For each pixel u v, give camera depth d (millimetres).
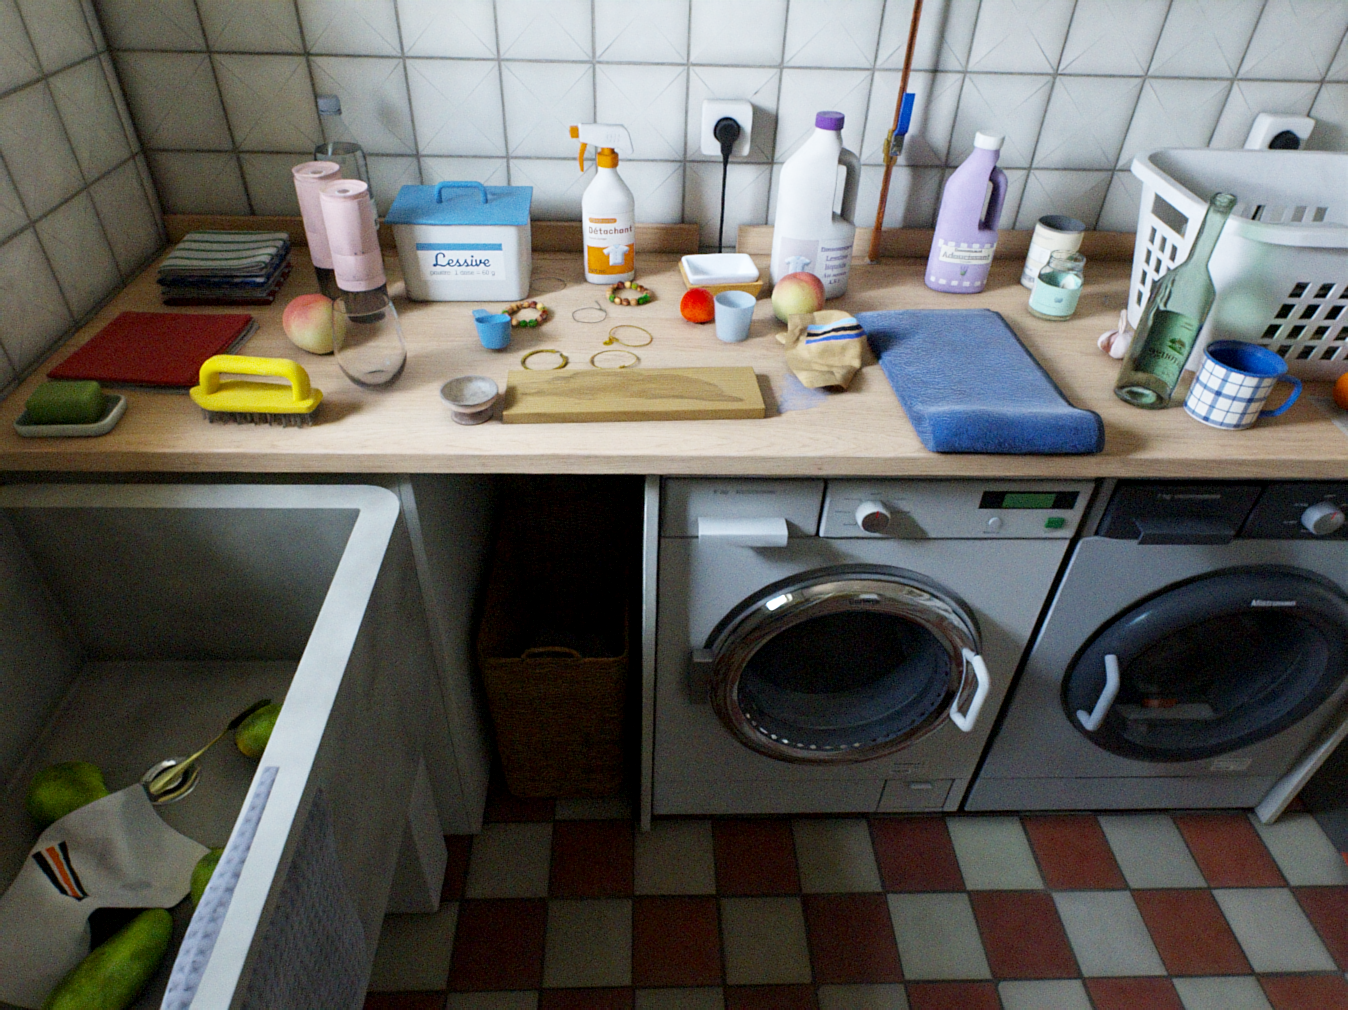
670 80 1400
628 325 1329
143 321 1265
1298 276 1130
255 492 1047
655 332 1320
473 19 1337
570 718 1531
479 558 1606
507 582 1738
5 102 1126
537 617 1983
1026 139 1476
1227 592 1275
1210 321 1209
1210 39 1389
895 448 1093
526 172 1483
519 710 1513
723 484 1157
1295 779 1615
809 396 1186
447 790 1538
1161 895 1578
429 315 1341
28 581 1063
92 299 1307
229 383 1098
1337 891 1594
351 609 899
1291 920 1549
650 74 1394
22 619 1053
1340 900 1581
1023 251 1582
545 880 1564
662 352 1271
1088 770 1607
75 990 801
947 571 1278
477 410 1083
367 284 1271
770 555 1247
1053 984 1450
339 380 1181
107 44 1342
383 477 1107
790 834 1652
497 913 1515
